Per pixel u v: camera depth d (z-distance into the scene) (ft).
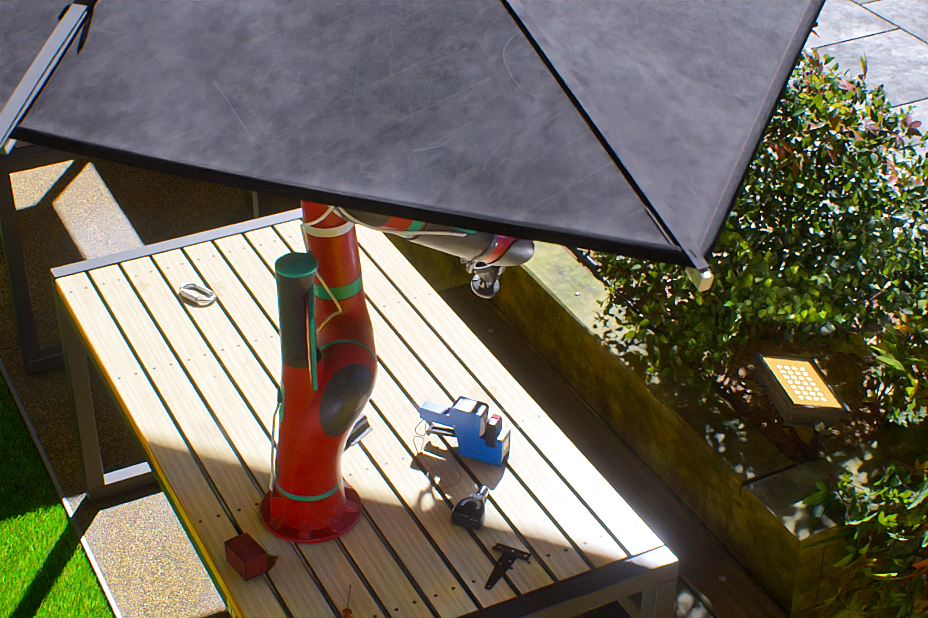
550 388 13.899
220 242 13.992
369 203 7.004
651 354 13.147
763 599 11.772
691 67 7.803
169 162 7.289
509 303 14.924
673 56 7.814
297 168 7.198
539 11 7.613
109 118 7.486
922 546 11.449
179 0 7.904
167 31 7.787
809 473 11.900
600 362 13.561
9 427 15.881
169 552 14.344
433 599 10.368
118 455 15.471
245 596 10.388
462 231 10.247
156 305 13.177
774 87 7.961
